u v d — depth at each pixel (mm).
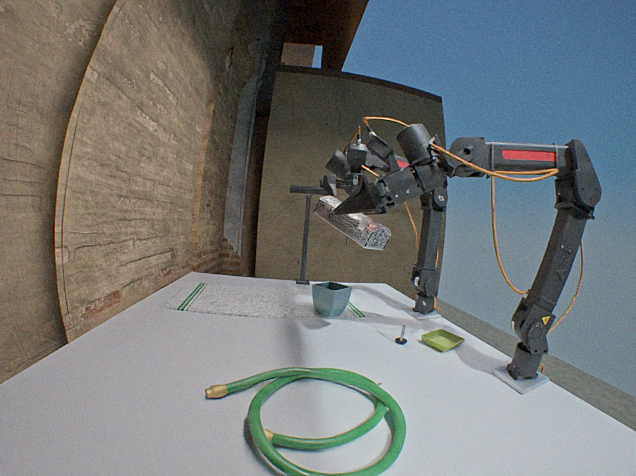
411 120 2242
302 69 2119
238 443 212
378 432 244
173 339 444
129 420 194
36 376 181
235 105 2149
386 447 214
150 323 490
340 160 640
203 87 1097
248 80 2229
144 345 387
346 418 277
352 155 577
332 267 2246
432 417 260
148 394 256
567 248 257
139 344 385
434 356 450
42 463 87
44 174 332
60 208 356
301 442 214
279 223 2185
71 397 183
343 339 554
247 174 2472
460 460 169
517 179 266
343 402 316
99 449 134
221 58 1222
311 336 563
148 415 216
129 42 436
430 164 373
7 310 236
